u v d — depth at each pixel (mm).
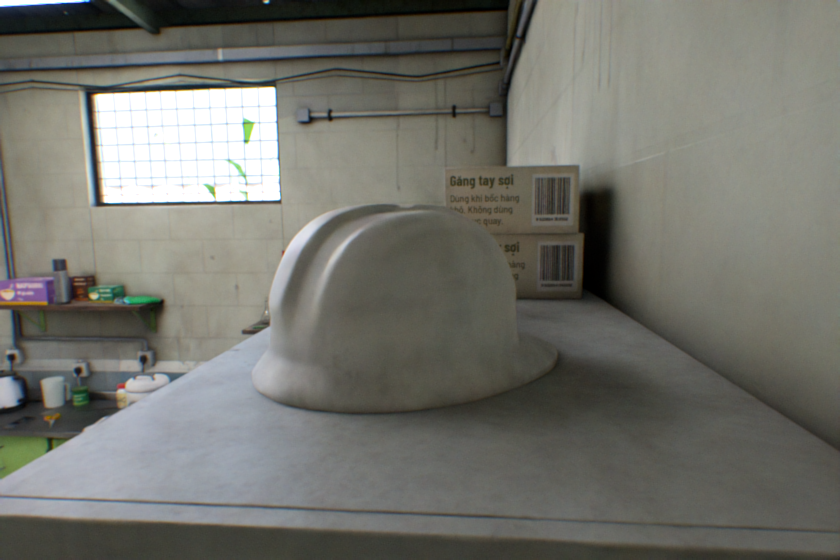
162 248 3160
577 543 211
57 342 3310
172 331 3226
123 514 234
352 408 351
